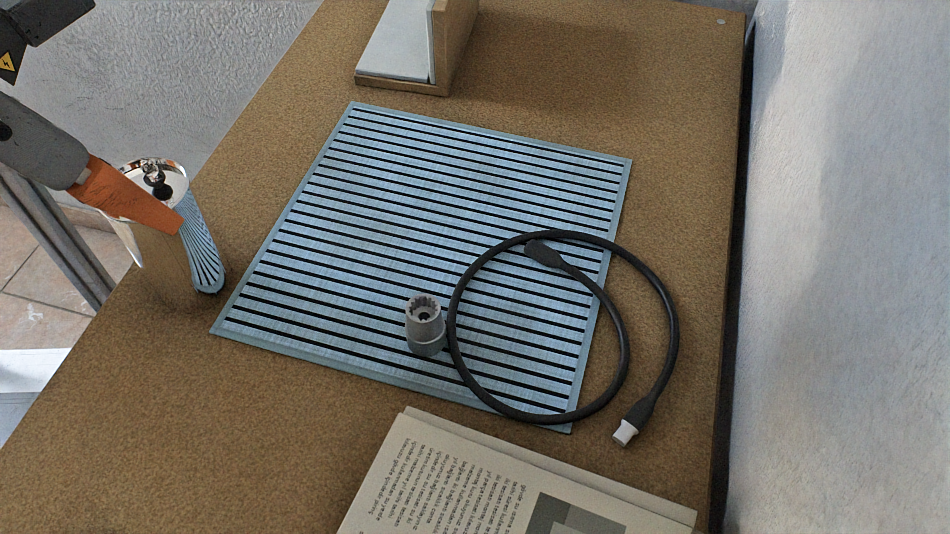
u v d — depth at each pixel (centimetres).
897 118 32.2
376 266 56.5
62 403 49.2
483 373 50.7
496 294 54.9
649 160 64.3
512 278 55.8
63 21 36.2
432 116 67.8
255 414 48.9
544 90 70.3
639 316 54.0
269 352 51.9
